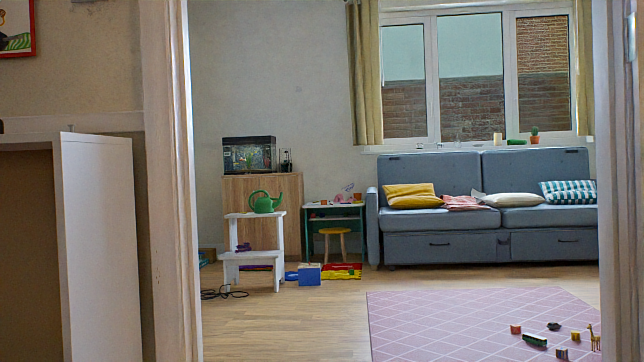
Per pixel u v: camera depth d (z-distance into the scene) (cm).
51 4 125.7
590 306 300.8
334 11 508.9
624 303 119.1
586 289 341.1
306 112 513.9
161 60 122.8
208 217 524.8
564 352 225.1
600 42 126.3
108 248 110.0
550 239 406.8
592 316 282.3
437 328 272.8
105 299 108.0
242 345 260.7
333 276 403.7
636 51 107.8
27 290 125.2
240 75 518.2
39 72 126.4
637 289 115.4
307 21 511.4
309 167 515.1
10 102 127.2
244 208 478.8
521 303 312.6
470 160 480.8
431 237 414.3
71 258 96.6
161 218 123.4
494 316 289.3
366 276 406.0
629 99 114.7
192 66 522.0
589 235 404.3
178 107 126.5
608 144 121.2
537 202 417.7
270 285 388.6
